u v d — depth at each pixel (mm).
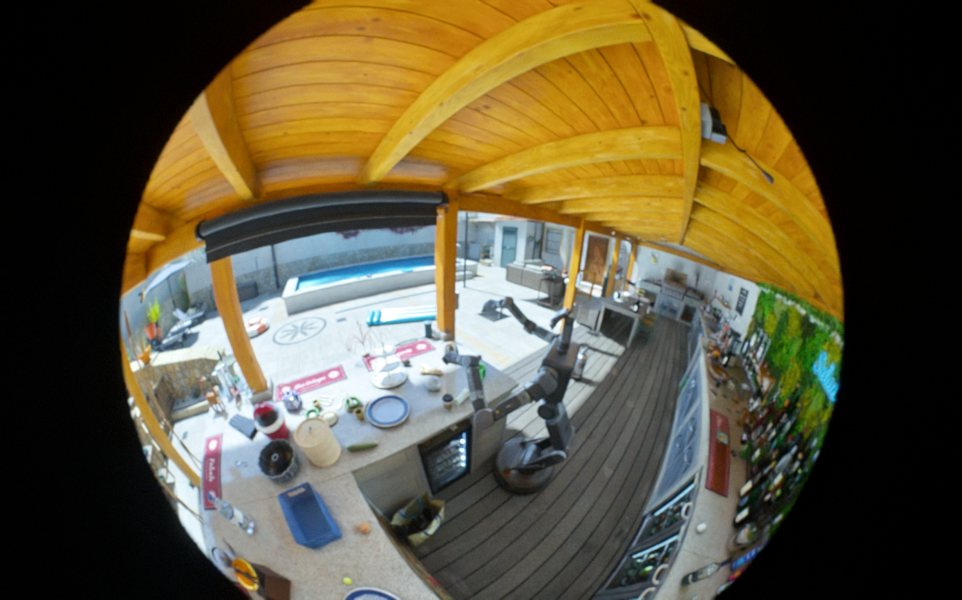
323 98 366
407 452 1074
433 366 1690
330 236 7686
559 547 1029
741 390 1176
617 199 2052
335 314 4694
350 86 365
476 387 1062
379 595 274
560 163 1014
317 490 646
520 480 1444
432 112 518
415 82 450
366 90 421
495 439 1740
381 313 4739
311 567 275
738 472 486
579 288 8014
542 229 9451
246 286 5263
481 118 771
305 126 481
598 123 698
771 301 1022
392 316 4493
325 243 7643
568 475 1673
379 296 5976
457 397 1341
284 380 1272
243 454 599
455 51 311
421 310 4872
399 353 1809
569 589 644
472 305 5621
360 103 489
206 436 499
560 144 963
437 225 1743
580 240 3333
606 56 242
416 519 1090
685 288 5592
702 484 582
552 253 9490
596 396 2698
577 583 680
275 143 474
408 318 4481
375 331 4073
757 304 1447
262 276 6032
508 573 853
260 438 758
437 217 1717
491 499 1482
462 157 1257
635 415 2303
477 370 1113
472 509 1387
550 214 2601
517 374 3152
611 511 1239
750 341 1242
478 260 12255
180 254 353
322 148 725
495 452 1861
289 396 1034
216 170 314
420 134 664
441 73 421
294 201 825
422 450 1168
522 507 1405
